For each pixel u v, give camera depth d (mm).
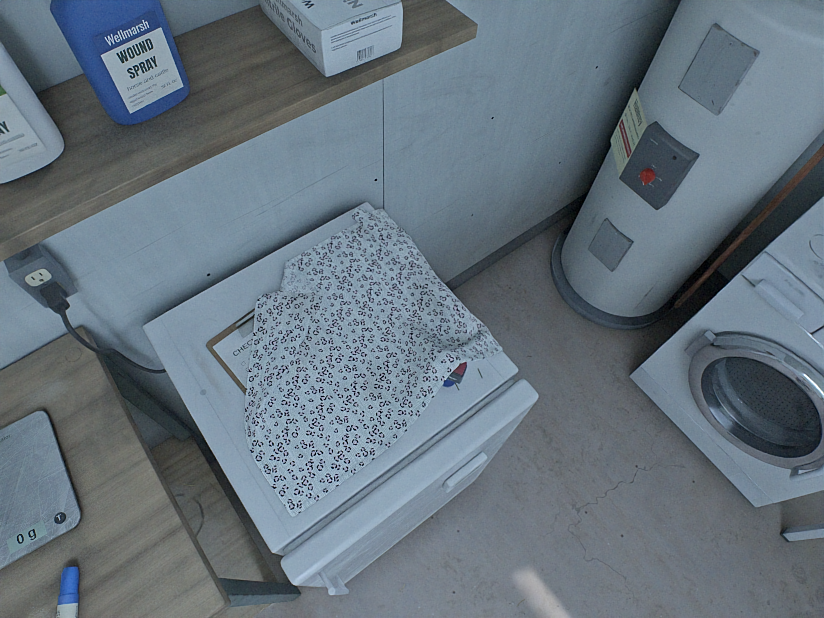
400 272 1098
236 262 1129
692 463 1783
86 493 818
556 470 1757
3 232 524
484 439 948
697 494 1733
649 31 1512
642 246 1639
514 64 1224
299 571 828
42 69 615
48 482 806
